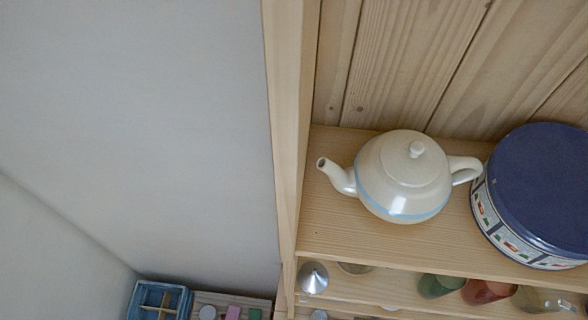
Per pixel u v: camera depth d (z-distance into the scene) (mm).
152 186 1073
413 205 524
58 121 834
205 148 854
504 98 570
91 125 831
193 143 842
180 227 1354
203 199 1109
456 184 593
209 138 815
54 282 1412
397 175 515
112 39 600
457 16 462
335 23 492
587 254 489
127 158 944
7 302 1206
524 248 535
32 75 705
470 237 589
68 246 1473
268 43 222
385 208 536
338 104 629
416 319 1225
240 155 861
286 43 220
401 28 487
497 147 560
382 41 508
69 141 907
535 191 529
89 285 1649
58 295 1444
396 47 514
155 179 1030
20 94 763
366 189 546
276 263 1607
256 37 559
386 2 458
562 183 534
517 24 461
